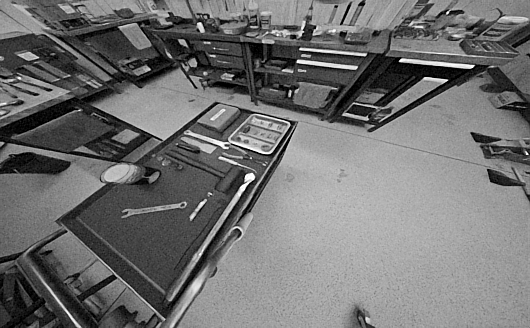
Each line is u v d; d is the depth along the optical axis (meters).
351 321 0.676
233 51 1.229
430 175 1.114
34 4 1.250
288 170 1.203
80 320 0.206
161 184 0.374
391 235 0.881
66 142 0.721
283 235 0.909
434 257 0.807
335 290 0.743
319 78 1.085
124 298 0.763
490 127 1.395
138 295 0.225
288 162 1.254
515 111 1.519
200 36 1.206
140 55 2.501
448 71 0.731
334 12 0.878
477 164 1.159
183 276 0.238
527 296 0.698
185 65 2.720
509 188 1.024
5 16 1.417
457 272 0.764
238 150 0.425
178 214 0.324
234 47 1.187
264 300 0.733
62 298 0.221
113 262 0.261
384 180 1.107
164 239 0.294
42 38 1.478
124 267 0.261
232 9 1.214
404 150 1.274
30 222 1.037
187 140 0.461
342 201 1.023
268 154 0.419
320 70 1.021
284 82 1.756
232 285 0.774
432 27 0.835
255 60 1.208
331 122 1.517
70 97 0.690
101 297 0.769
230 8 1.212
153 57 2.686
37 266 0.249
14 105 0.624
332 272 0.788
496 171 1.093
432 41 0.770
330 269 0.796
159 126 1.649
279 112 1.705
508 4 1.708
